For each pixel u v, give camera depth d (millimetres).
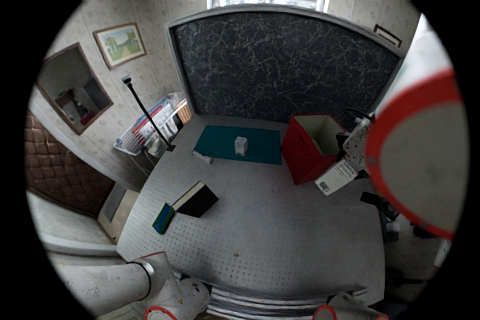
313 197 540
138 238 378
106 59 430
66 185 507
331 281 278
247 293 280
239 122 921
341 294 200
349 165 219
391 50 229
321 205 510
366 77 436
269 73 624
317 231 432
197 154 681
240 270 348
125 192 1291
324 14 265
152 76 999
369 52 323
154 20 624
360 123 143
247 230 457
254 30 433
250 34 453
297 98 716
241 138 642
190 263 352
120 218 1033
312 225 455
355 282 239
